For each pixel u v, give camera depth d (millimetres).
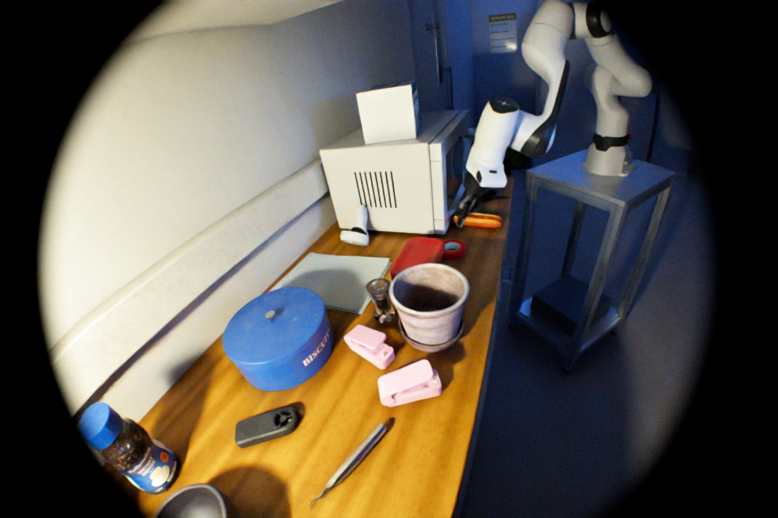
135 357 503
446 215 843
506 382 1406
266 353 492
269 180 769
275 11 542
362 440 436
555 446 1125
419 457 403
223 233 606
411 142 746
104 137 414
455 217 895
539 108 2959
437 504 350
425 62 1831
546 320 1482
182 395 547
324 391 516
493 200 1008
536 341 1564
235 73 626
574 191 1005
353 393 504
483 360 515
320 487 388
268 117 736
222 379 569
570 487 987
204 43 543
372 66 1188
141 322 468
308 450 434
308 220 935
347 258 843
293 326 534
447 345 528
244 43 630
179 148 541
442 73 2199
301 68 817
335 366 556
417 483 375
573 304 1404
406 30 1463
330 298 712
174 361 578
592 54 811
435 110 2132
